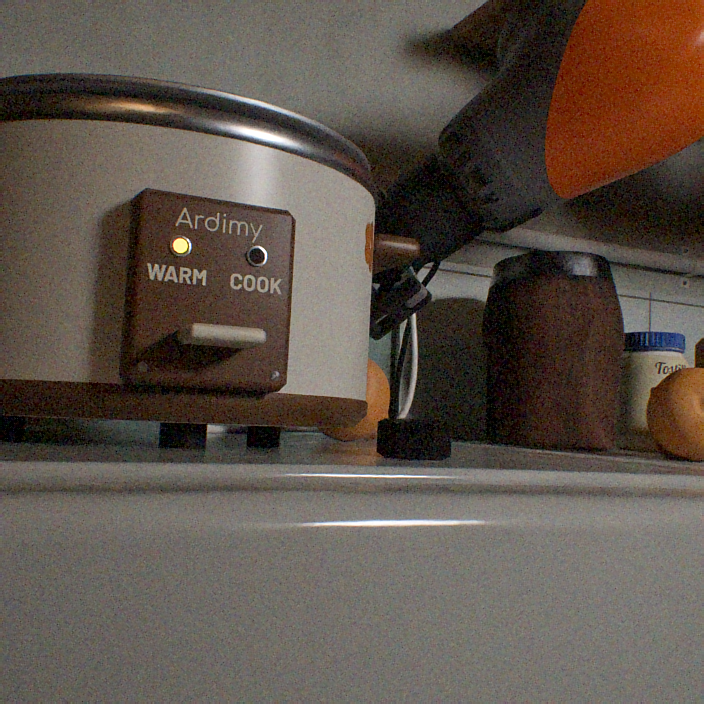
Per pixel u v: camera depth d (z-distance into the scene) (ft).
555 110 1.896
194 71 2.569
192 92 1.247
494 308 2.537
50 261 1.197
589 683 0.908
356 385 1.454
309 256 1.324
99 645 0.680
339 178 1.388
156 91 1.243
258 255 1.209
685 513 0.997
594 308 2.424
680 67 1.805
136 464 0.915
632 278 3.365
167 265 1.159
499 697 0.854
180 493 0.749
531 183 1.981
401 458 1.288
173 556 0.710
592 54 1.852
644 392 2.731
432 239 2.097
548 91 1.899
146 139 1.212
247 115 1.303
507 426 2.484
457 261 2.981
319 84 2.764
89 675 0.676
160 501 0.725
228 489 0.786
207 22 2.598
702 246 3.552
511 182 1.980
